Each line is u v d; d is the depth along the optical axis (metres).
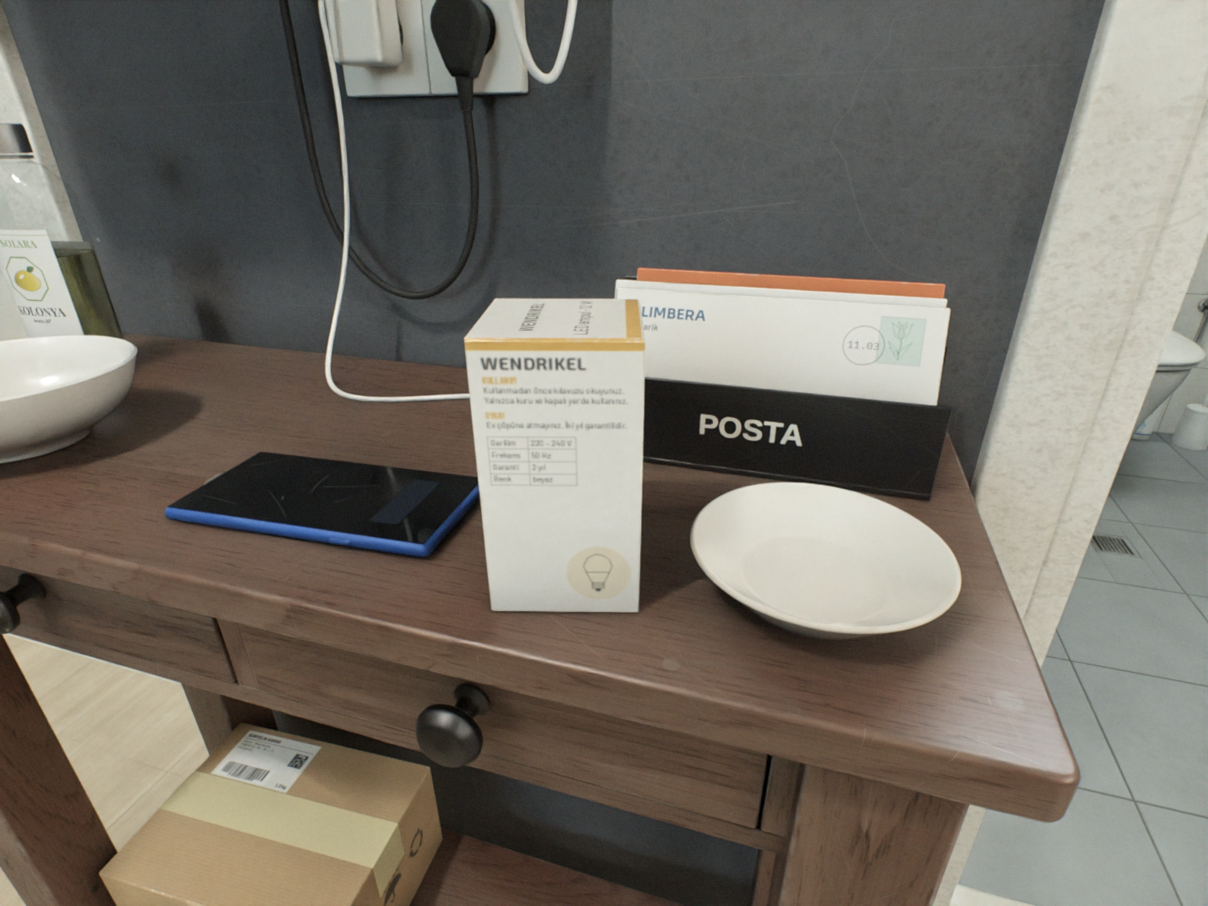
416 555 0.304
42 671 1.329
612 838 0.824
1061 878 0.954
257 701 0.394
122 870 0.641
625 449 0.238
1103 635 1.420
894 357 0.362
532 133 0.489
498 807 0.869
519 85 0.467
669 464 0.394
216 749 0.768
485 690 0.323
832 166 0.439
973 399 0.475
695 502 0.355
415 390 0.515
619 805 0.333
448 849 0.791
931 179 0.425
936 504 0.353
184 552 0.313
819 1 0.404
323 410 0.477
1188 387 2.314
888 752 0.217
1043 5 0.374
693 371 0.392
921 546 0.281
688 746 0.297
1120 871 0.963
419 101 0.504
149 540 0.323
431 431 0.442
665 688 0.236
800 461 0.368
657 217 0.487
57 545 0.319
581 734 0.316
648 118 0.460
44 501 0.358
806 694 0.232
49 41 0.580
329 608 0.276
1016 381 0.446
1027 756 0.209
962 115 0.406
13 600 0.397
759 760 0.288
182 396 0.504
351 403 0.490
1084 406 0.440
